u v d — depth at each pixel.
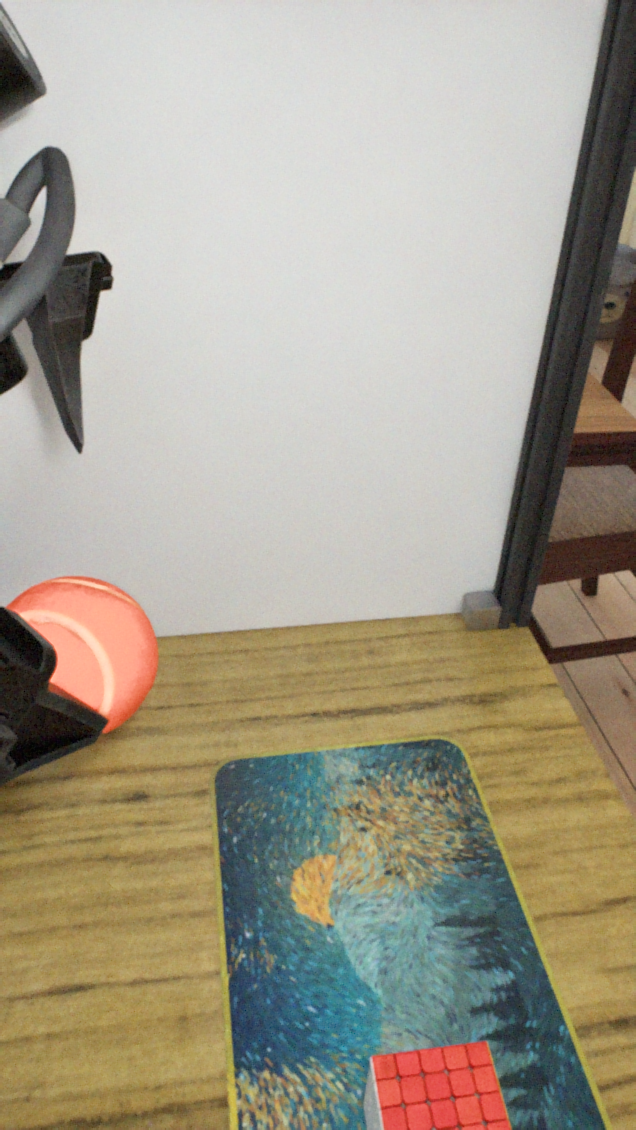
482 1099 0.391
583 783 0.629
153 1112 0.437
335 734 0.662
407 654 0.743
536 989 0.497
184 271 0.560
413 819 0.596
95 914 0.530
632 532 1.400
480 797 0.614
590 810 0.608
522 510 0.697
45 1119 0.433
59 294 0.349
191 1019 0.478
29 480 0.636
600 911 0.542
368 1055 0.463
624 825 0.598
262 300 0.581
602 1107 0.444
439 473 0.693
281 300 0.583
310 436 0.652
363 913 0.535
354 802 0.607
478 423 0.670
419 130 0.530
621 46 0.492
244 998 0.487
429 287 0.594
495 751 0.653
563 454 0.665
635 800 1.485
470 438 0.677
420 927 0.528
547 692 0.709
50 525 0.663
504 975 0.503
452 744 0.655
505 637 0.766
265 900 0.540
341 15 0.485
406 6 0.487
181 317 0.579
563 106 0.535
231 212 0.542
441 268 0.587
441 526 0.727
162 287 0.564
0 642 0.221
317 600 0.756
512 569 0.732
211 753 0.642
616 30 0.494
